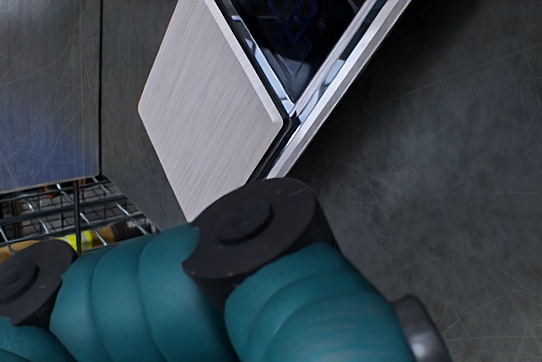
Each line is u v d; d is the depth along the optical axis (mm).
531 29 106
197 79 166
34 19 248
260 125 146
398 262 146
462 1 118
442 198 132
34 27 250
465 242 128
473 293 129
